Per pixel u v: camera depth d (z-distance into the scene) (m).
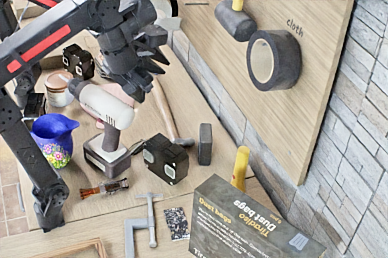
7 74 0.742
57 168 1.152
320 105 0.837
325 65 0.796
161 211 1.095
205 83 1.440
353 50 0.769
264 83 0.881
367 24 0.722
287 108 0.948
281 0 0.881
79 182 1.144
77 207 1.084
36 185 0.928
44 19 0.759
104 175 1.168
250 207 0.860
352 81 0.792
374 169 0.777
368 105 0.763
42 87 1.424
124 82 0.981
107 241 1.018
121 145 1.163
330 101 0.871
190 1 1.318
